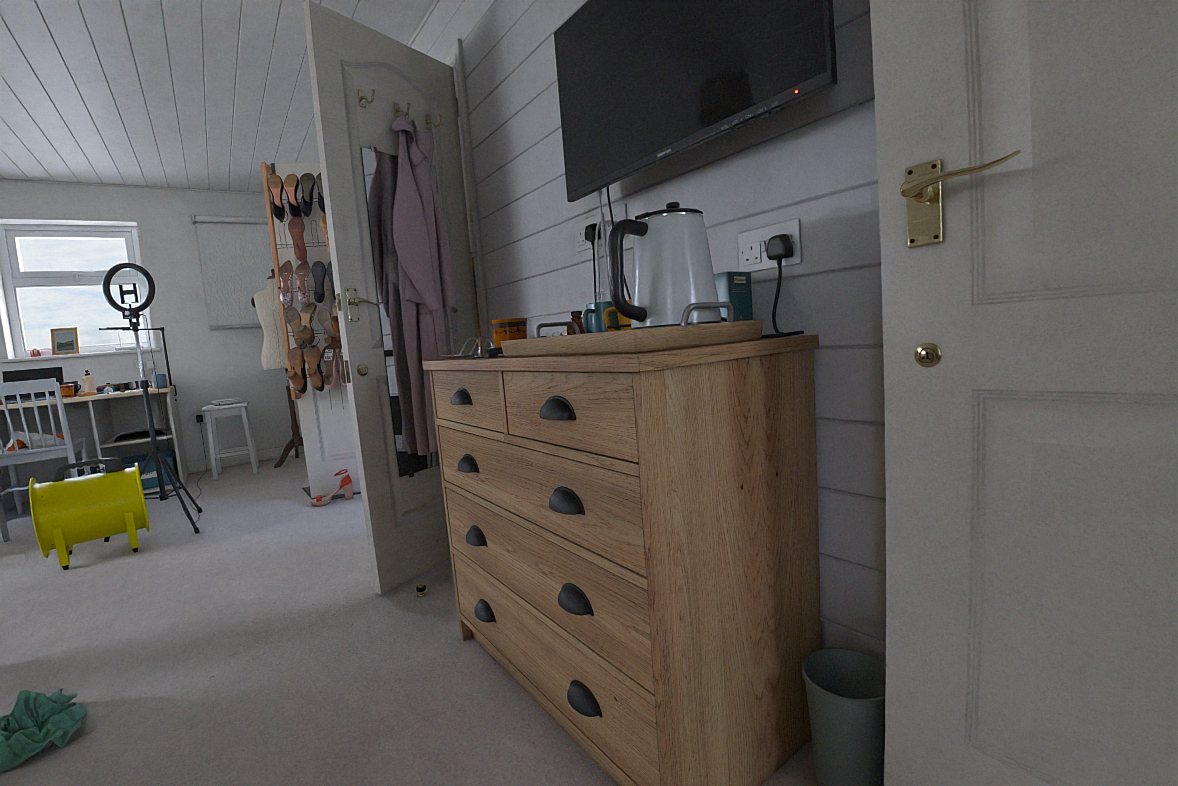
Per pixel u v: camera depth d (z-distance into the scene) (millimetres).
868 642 985
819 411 1011
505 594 1208
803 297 1007
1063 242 557
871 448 936
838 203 926
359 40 1743
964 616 683
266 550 2344
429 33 2270
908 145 664
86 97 2596
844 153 905
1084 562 576
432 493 2003
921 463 704
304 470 3998
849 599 1007
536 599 1080
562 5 1488
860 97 869
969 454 656
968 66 602
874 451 932
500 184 1920
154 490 3575
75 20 2008
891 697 775
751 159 1058
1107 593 562
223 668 1437
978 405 644
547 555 1015
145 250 3992
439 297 1887
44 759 1106
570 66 1273
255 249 4420
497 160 1915
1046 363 582
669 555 770
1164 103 478
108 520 2355
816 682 955
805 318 1009
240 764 1077
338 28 1679
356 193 1745
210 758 1097
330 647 1514
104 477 2403
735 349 820
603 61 1174
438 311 1881
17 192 3536
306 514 2853
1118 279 529
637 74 1093
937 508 694
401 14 2234
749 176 1067
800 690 1000
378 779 1020
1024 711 639
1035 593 617
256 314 4444
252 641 1573
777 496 924
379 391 1817
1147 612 536
